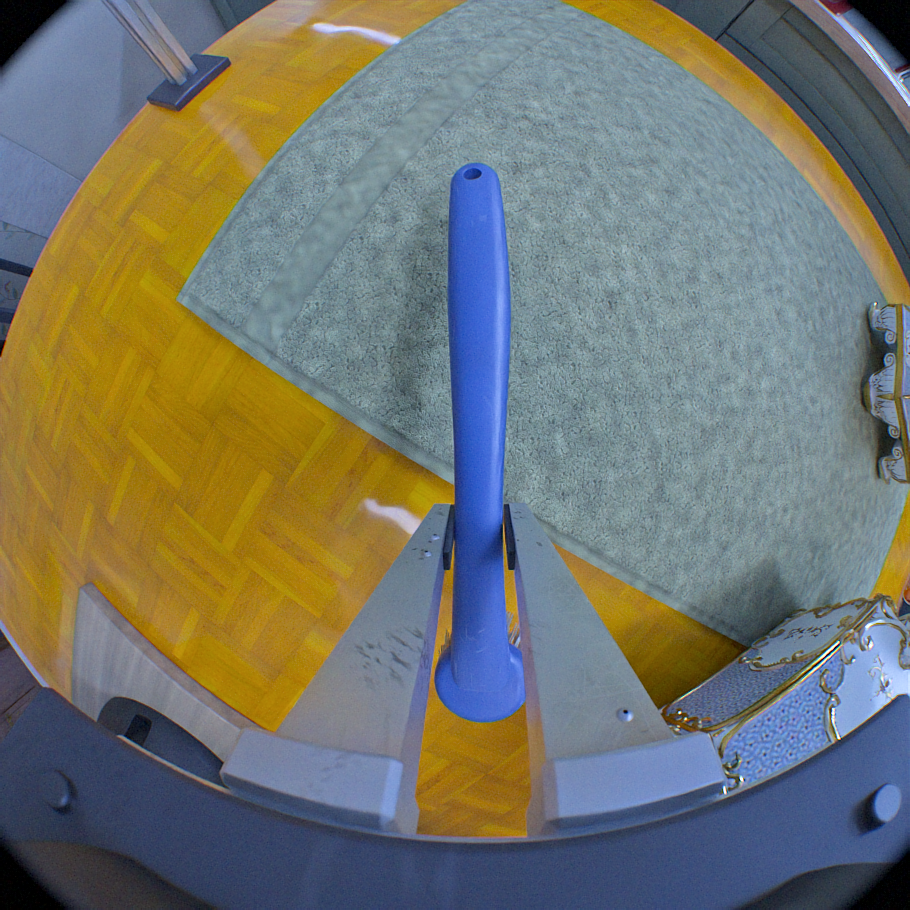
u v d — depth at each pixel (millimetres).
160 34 77
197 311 177
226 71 154
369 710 53
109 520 190
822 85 133
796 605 224
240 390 188
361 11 153
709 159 180
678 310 192
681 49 167
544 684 58
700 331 194
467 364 136
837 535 220
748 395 200
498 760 224
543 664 63
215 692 207
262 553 198
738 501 207
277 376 188
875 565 233
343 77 165
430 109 170
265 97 163
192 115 159
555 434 196
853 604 149
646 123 176
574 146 177
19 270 460
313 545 199
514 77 169
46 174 370
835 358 202
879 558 233
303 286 180
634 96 172
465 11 156
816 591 225
